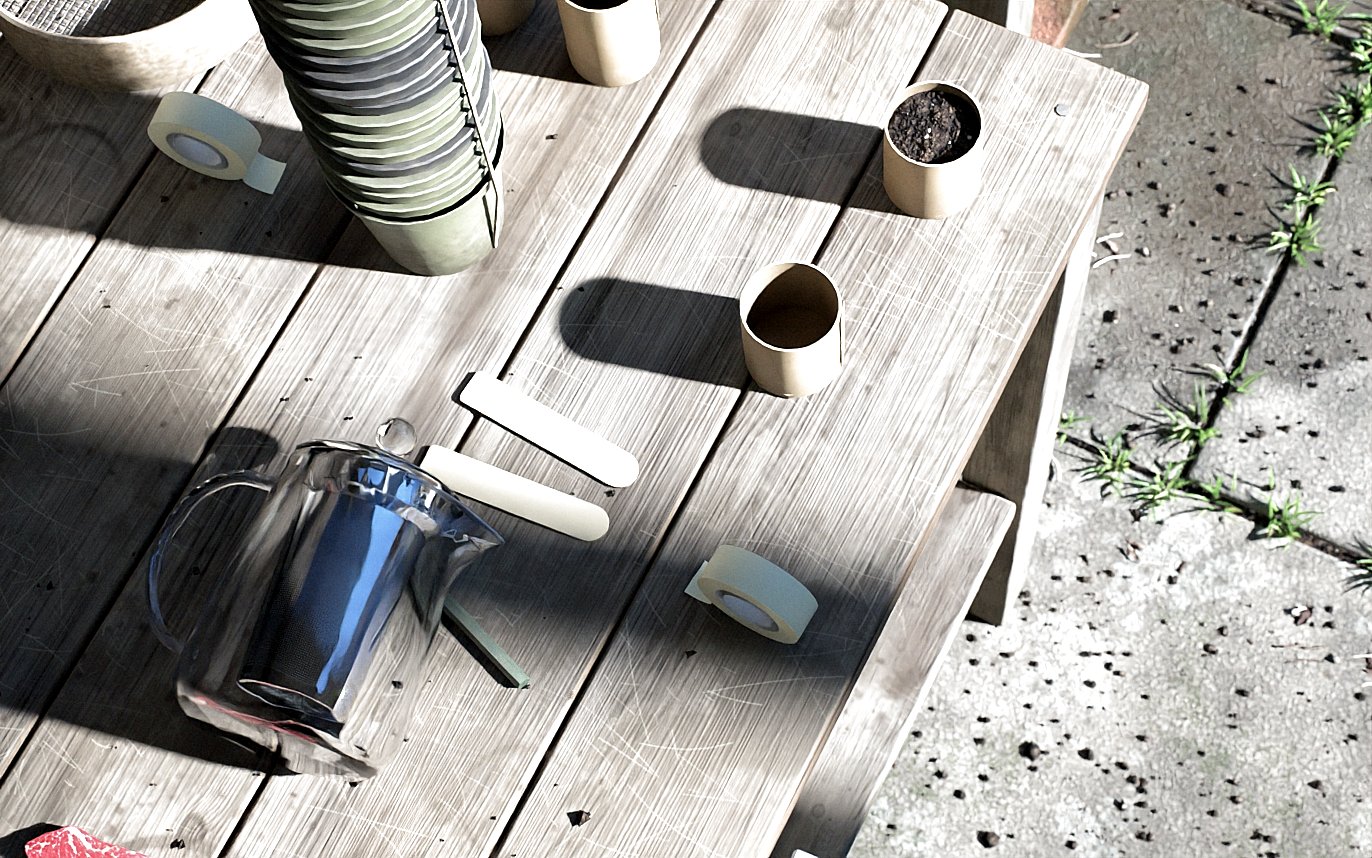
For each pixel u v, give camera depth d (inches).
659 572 46.53
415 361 48.62
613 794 44.92
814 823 64.34
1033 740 76.80
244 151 49.12
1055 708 77.14
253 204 50.25
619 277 49.00
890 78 50.34
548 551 46.85
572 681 45.81
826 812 64.44
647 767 45.08
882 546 46.43
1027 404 61.36
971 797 76.23
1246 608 77.97
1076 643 77.91
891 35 50.74
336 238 49.74
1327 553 78.72
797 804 64.57
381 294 49.25
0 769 45.96
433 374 48.41
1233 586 78.28
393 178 44.54
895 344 48.03
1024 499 67.34
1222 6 86.58
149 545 47.78
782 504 46.89
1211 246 83.00
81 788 45.69
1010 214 48.95
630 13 48.34
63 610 47.09
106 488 48.01
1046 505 79.77
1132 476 79.95
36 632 46.95
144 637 46.76
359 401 48.37
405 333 48.88
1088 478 80.03
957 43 50.55
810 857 45.01
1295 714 76.55
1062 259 48.57
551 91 50.80
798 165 49.71
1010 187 49.19
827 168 49.63
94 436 48.46
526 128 50.50
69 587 47.26
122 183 50.63
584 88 50.78
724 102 50.39
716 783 44.87
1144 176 84.19
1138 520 79.31
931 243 48.82
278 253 49.77
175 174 50.65
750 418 47.63
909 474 46.95
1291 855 74.87
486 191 46.57
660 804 44.79
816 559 46.42
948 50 50.50
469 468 47.52
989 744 76.84
